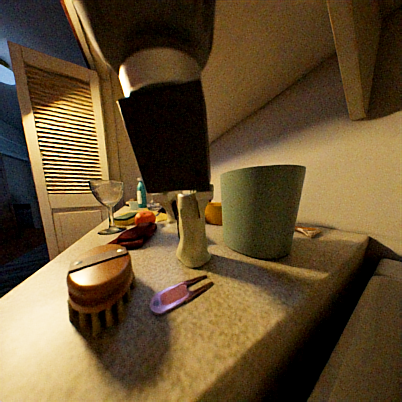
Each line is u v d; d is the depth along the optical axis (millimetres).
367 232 292
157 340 87
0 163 2605
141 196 932
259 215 177
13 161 3702
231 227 212
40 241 2560
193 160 107
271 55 316
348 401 122
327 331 189
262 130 511
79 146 932
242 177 180
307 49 304
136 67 78
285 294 124
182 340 87
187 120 94
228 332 91
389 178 261
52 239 909
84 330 94
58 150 873
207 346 83
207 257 183
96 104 935
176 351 81
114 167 1114
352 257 211
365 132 284
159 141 104
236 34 273
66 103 865
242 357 78
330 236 285
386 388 209
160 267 174
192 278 150
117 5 62
